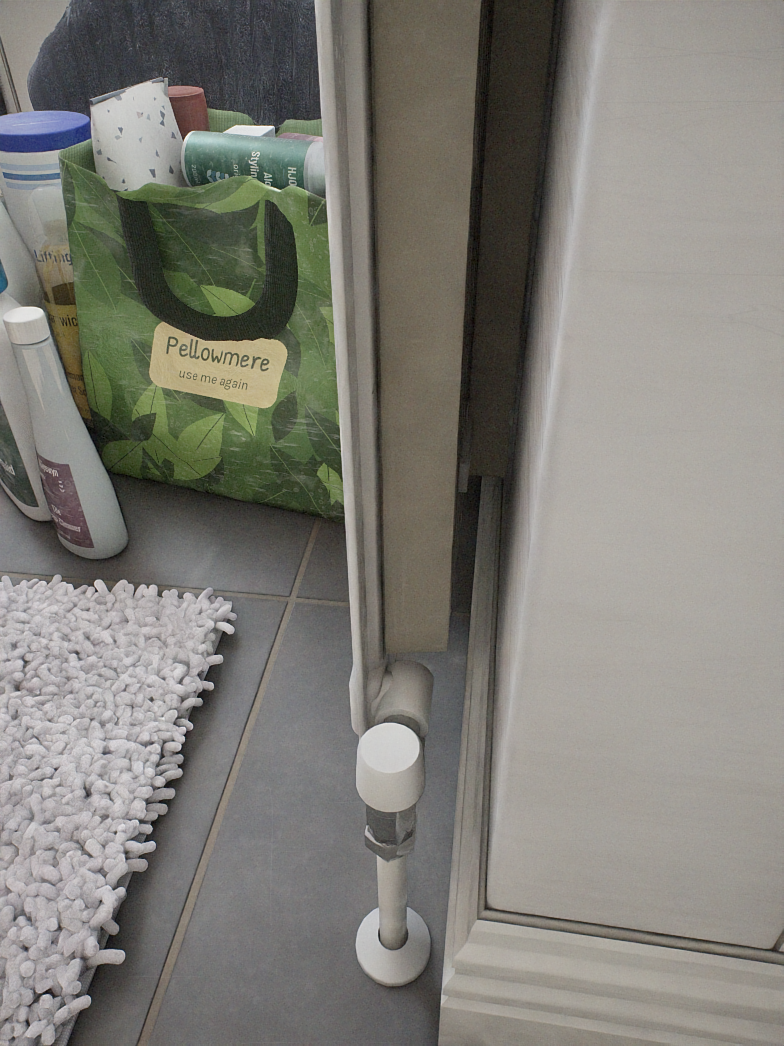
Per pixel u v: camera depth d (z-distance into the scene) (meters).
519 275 0.372
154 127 0.702
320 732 0.564
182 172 0.737
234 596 0.674
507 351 0.397
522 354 0.364
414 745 0.341
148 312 0.727
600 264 0.166
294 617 0.653
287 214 0.627
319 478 0.721
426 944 0.446
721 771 0.261
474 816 0.386
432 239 0.274
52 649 0.594
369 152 0.253
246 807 0.520
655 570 0.214
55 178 0.804
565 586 0.222
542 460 0.203
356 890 0.476
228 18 0.820
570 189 0.181
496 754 0.342
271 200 0.632
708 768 0.261
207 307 0.710
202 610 0.633
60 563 0.709
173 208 0.646
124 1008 0.430
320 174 0.679
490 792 0.378
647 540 0.208
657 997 0.336
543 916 0.334
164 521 0.754
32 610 0.634
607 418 0.188
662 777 0.268
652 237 0.162
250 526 0.747
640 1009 0.344
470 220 0.278
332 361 0.673
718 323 0.171
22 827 0.488
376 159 0.258
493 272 0.373
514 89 0.327
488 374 0.406
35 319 0.594
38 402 0.628
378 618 0.379
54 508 0.690
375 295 0.281
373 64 0.240
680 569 0.213
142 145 0.689
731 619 0.221
